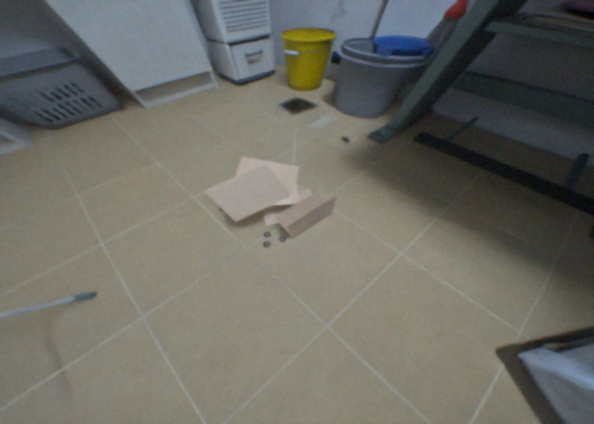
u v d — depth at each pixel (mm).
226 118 789
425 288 387
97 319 362
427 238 453
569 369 238
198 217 499
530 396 286
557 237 447
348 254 433
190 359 325
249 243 453
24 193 561
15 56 667
